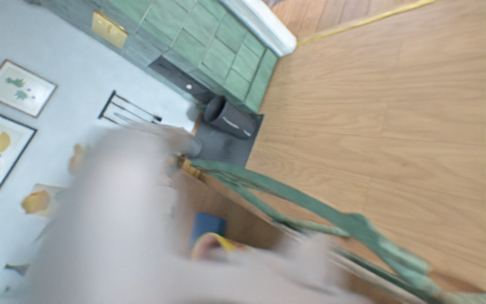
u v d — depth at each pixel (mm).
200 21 1415
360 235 206
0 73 1535
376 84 1020
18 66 1581
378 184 832
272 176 1243
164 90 2155
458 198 658
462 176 673
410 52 967
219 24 1499
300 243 80
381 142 890
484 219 603
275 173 1236
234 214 460
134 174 55
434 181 716
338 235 797
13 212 1577
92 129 1836
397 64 987
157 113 2117
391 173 816
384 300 234
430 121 797
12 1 1585
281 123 1382
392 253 204
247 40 1613
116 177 52
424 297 315
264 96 1654
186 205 618
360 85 1080
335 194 935
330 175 989
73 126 1767
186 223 578
